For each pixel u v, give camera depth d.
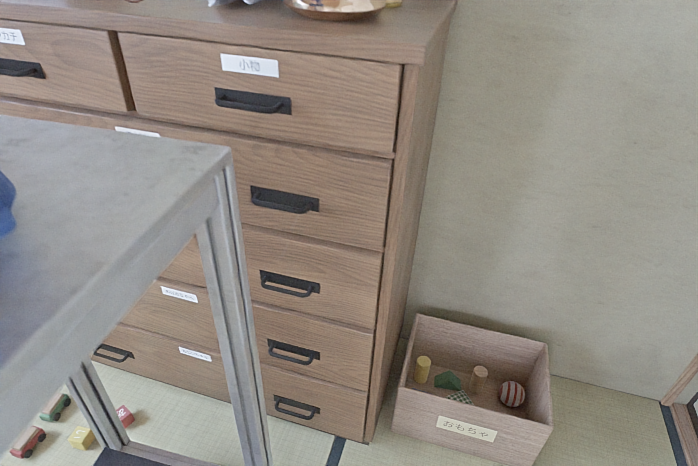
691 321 1.121
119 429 0.963
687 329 1.137
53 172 0.435
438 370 1.352
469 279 1.246
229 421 1.202
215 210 0.499
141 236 0.362
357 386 0.965
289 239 0.780
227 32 0.593
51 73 0.721
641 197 0.982
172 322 1.030
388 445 1.165
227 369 0.678
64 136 0.499
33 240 0.349
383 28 0.600
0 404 0.259
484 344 1.261
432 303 1.336
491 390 1.302
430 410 1.091
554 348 1.300
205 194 0.459
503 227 1.123
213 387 1.146
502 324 1.304
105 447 0.881
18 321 0.283
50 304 0.296
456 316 1.338
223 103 0.626
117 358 1.207
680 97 0.853
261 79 0.622
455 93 0.971
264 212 0.760
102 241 0.351
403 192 0.677
